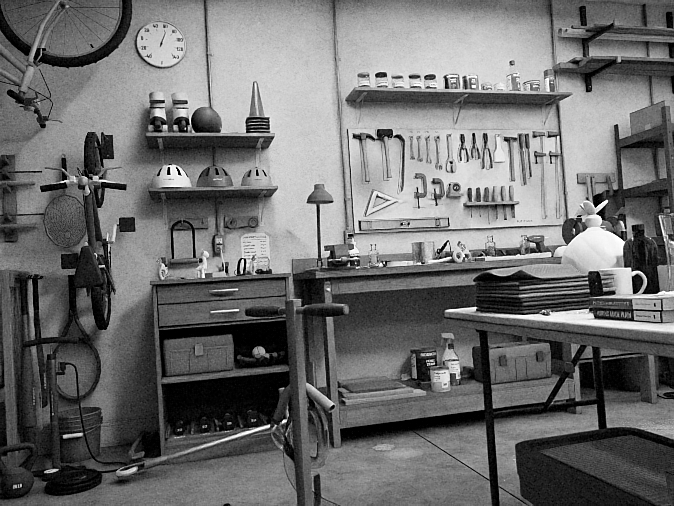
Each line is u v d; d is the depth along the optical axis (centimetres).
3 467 247.1
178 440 287.8
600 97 414.9
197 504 226.4
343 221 362.0
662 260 421.2
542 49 404.8
